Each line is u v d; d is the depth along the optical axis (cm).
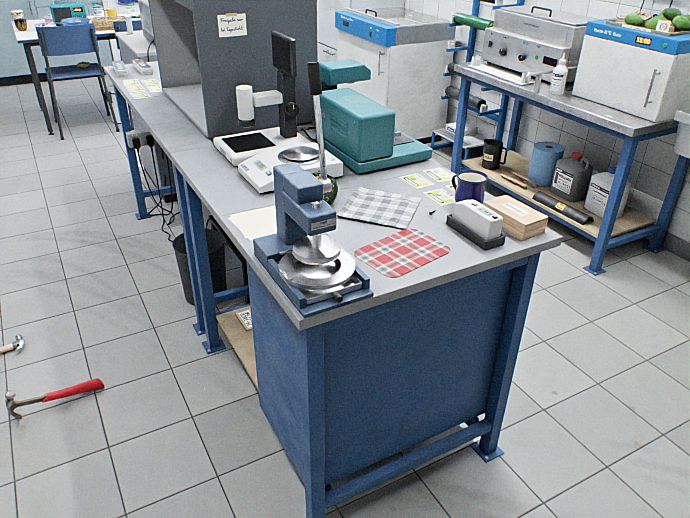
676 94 264.5
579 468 201.2
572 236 339.0
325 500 171.4
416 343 162.5
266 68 215.6
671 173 313.7
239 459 202.5
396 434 179.3
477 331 174.1
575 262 314.8
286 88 200.6
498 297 171.0
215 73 207.3
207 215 311.4
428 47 418.8
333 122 197.6
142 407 222.2
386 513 185.5
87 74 451.4
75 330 260.5
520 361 247.1
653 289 294.1
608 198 286.9
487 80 334.0
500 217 151.6
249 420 217.5
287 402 168.1
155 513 184.4
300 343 138.9
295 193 129.8
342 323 137.3
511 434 213.5
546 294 289.1
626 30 267.7
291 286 131.0
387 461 202.6
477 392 190.6
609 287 295.0
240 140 206.9
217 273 269.7
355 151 189.3
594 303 283.2
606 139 344.2
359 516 184.5
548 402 227.3
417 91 432.5
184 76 269.6
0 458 201.5
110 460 201.4
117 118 489.3
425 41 415.2
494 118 419.8
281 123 208.8
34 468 198.2
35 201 367.7
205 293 235.2
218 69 207.2
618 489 194.2
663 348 255.5
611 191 284.4
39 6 558.3
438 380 176.4
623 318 273.4
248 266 168.7
